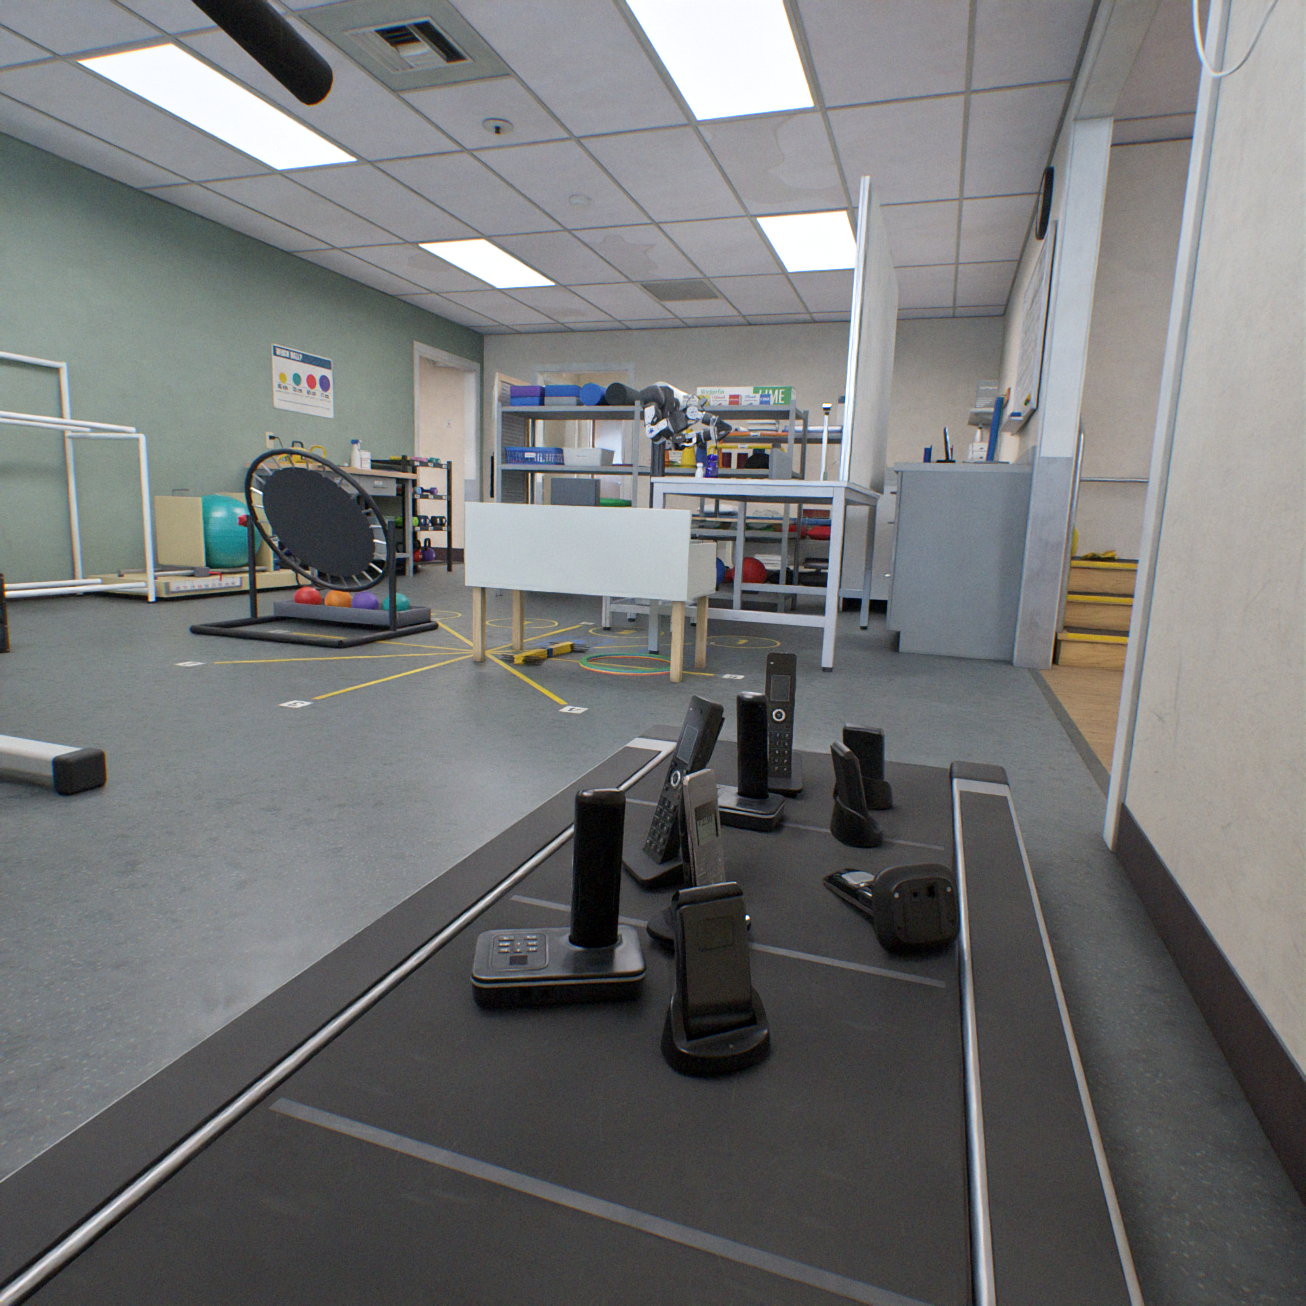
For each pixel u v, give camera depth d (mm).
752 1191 530
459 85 3591
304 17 3137
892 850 1093
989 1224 507
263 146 4299
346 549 3853
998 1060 658
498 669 3107
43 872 1309
